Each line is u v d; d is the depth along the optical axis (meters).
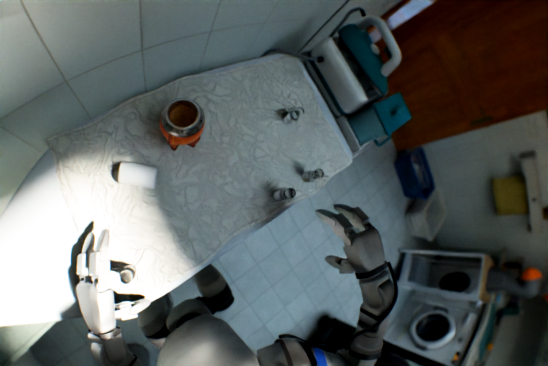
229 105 0.533
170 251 0.444
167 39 0.463
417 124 1.935
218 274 0.705
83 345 0.929
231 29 0.566
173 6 0.369
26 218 0.312
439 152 2.064
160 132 0.456
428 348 1.513
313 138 0.636
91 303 0.268
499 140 1.469
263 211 0.546
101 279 0.285
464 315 1.551
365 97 0.627
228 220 0.506
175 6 0.372
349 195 1.888
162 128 0.384
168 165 0.459
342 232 0.382
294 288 1.572
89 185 0.381
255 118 0.561
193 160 0.484
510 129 1.339
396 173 2.246
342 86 0.633
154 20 0.377
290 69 0.628
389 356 1.053
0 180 0.425
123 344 0.295
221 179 0.508
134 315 0.346
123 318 0.323
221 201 0.503
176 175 0.465
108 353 0.264
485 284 1.289
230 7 0.466
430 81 1.608
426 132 1.894
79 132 0.376
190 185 0.477
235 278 1.395
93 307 0.267
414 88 1.767
